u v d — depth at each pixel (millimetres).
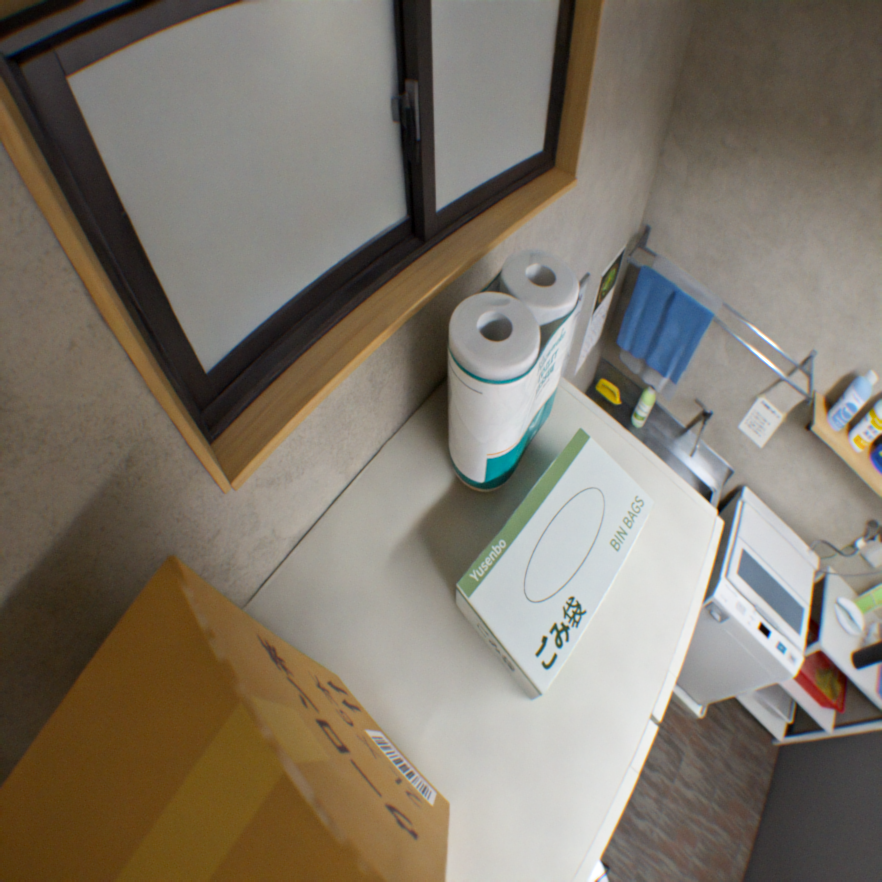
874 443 969
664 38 715
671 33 737
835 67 611
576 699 398
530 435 534
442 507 519
